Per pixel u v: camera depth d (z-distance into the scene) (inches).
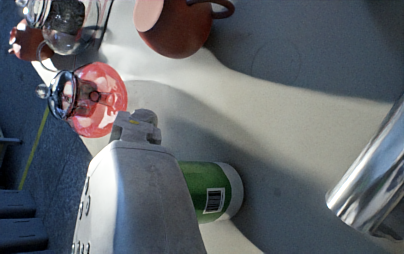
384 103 11.51
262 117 14.82
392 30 11.52
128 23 22.64
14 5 131.52
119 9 23.58
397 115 7.59
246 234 14.82
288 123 13.94
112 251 4.04
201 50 17.73
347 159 12.19
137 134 6.71
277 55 14.58
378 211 7.81
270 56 14.82
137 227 4.21
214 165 14.27
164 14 14.80
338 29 12.84
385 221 9.75
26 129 109.95
